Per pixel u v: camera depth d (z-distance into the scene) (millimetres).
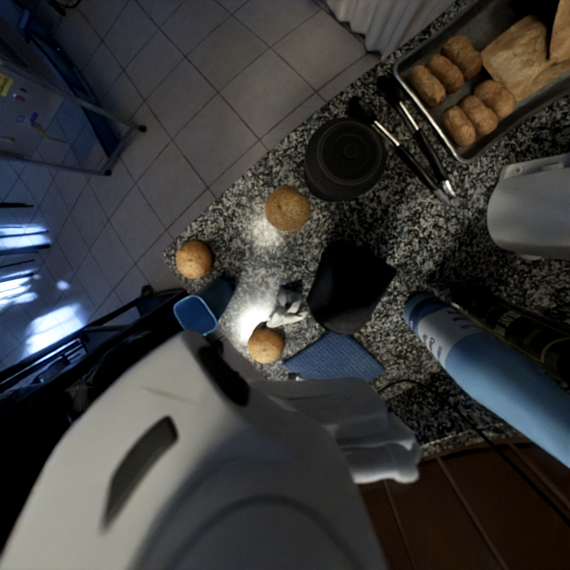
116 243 1530
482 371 141
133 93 1370
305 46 1139
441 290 289
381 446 82
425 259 290
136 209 1456
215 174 1320
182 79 1292
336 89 1143
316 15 1099
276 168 314
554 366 151
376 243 301
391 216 293
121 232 1507
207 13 1210
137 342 449
